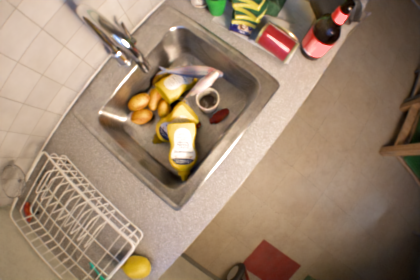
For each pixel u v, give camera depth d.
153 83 0.819
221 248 1.495
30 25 0.359
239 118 0.670
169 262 0.628
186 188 0.649
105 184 0.656
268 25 0.609
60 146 0.671
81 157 0.666
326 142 1.560
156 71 0.819
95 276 0.622
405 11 1.689
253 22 0.640
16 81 0.417
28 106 0.504
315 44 0.588
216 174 0.654
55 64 0.509
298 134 1.570
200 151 0.832
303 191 1.527
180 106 0.743
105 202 0.650
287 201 1.522
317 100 1.594
